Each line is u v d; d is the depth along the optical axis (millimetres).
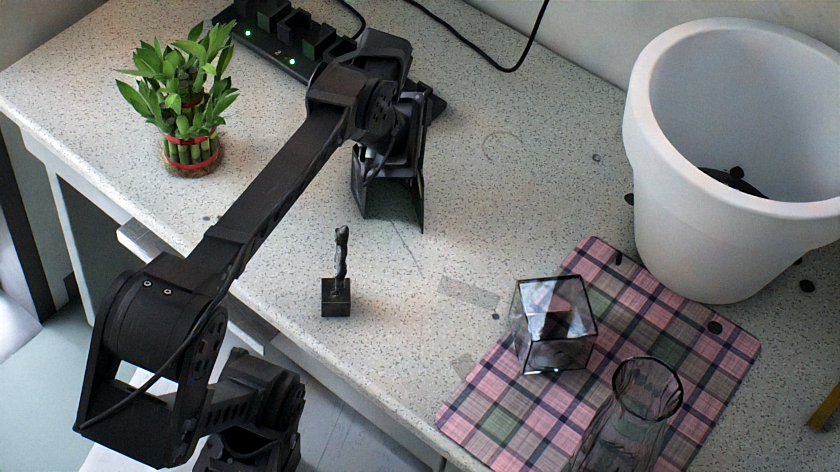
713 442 1193
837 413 1224
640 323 1293
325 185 1415
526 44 1620
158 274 834
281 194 976
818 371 1261
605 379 1239
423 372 1235
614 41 1543
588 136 1500
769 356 1273
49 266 1976
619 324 1291
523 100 1540
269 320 1288
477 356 1253
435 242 1362
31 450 1870
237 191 1400
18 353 1999
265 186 982
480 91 1548
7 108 1478
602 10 1525
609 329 1285
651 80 1250
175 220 1363
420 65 1577
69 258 2016
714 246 1182
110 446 826
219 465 1192
